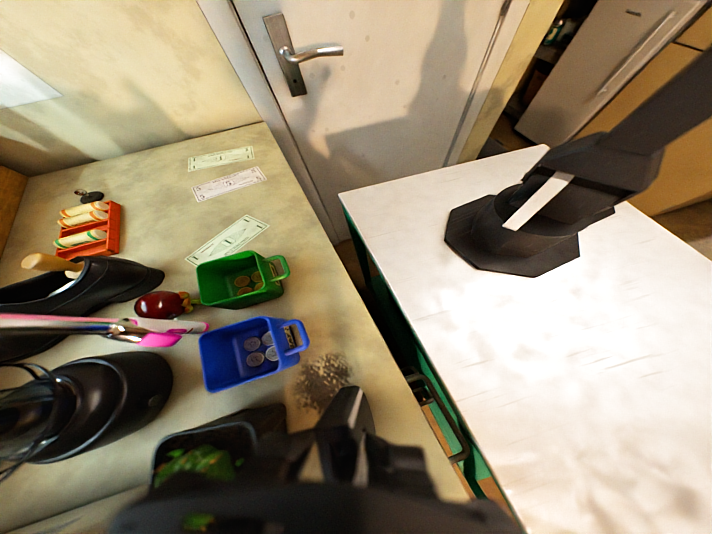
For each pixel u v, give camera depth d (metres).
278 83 0.515
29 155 0.490
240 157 0.497
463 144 0.887
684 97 0.140
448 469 0.231
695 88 0.134
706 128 0.991
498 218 0.288
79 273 0.279
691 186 1.109
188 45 0.407
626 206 0.373
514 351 0.282
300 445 0.128
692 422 0.239
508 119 1.888
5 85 0.386
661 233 0.345
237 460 0.183
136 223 0.425
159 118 0.499
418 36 0.512
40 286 0.301
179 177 0.480
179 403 0.277
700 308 0.291
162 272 0.365
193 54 0.420
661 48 1.019
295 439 0.117
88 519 0.188
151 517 0.072
